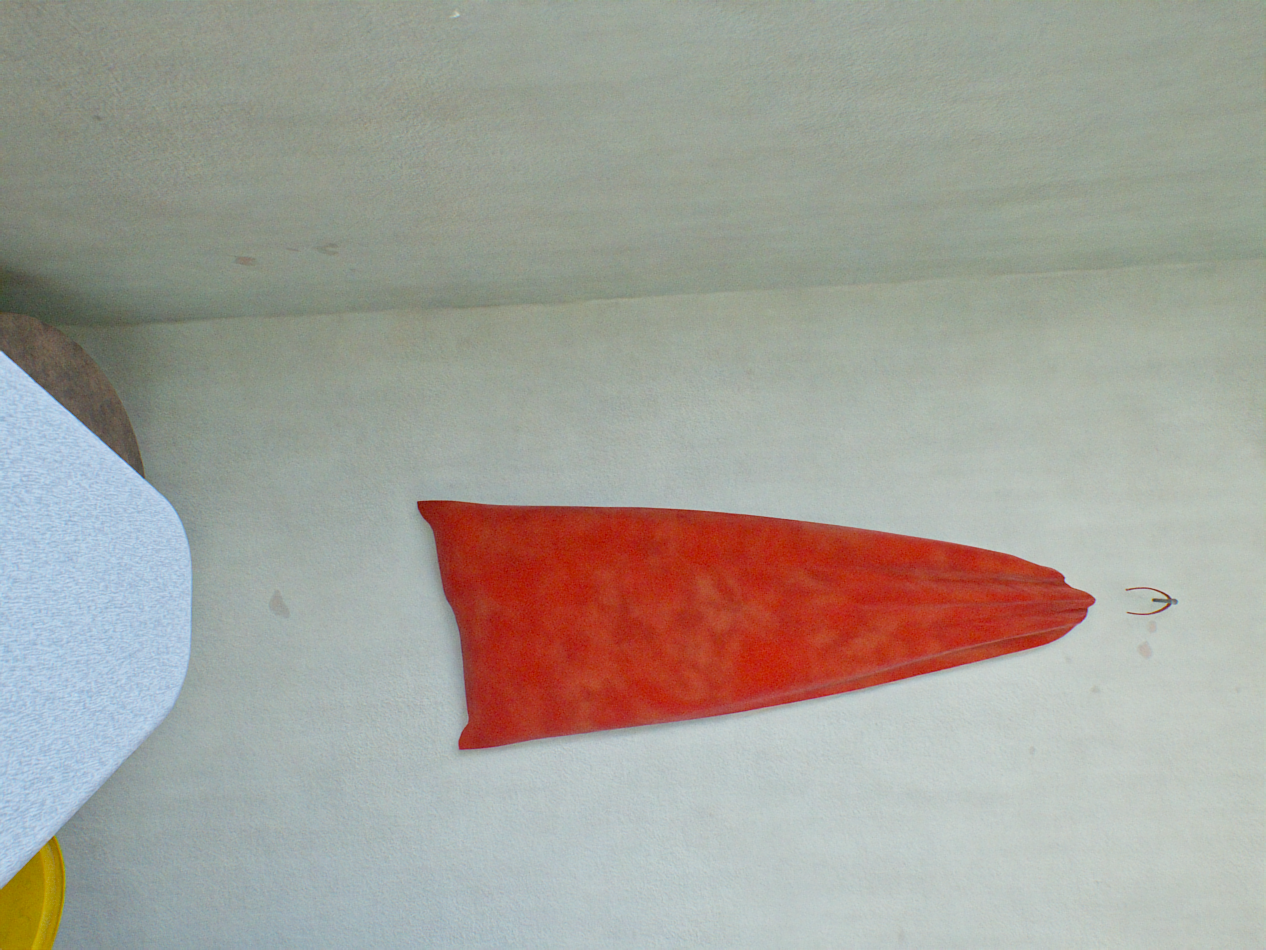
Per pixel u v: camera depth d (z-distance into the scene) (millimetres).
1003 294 1160
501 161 795
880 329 1170
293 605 1206
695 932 1136
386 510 1205
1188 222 1003
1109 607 1123
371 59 636
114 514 402
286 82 662
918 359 1163
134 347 1249
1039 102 727
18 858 345
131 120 711
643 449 1183
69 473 376
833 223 964
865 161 819
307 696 1196
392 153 775
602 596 1114
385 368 1219
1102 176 873
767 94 698
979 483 1146
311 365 1228
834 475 1161
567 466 1190
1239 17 628
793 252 1047
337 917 1173
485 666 1132
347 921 1171
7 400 346
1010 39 638
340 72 651
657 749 1155
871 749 1134
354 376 1222
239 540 1219
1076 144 803
